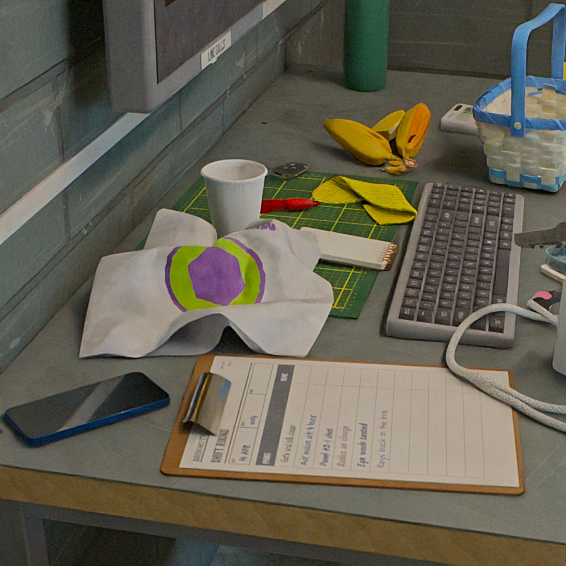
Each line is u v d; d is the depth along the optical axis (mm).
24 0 1145
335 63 2609
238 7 1498
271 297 1355
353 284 1406
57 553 1450
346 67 2066
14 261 1220
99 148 1381
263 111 1968
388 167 1699
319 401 1179
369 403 1178
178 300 1335
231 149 1806
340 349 1279
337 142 1841
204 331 1279
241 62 1906
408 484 1067
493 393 1188
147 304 1310
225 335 1300
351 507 1042
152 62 1237
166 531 1129
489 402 1185
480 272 1399
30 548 1186
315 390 1197
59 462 1091
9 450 1106
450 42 2673
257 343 1253
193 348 1272
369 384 1209
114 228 1479
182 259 1330
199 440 1117
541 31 2616
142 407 1154
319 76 2151
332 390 1198
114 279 1313
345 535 1050
